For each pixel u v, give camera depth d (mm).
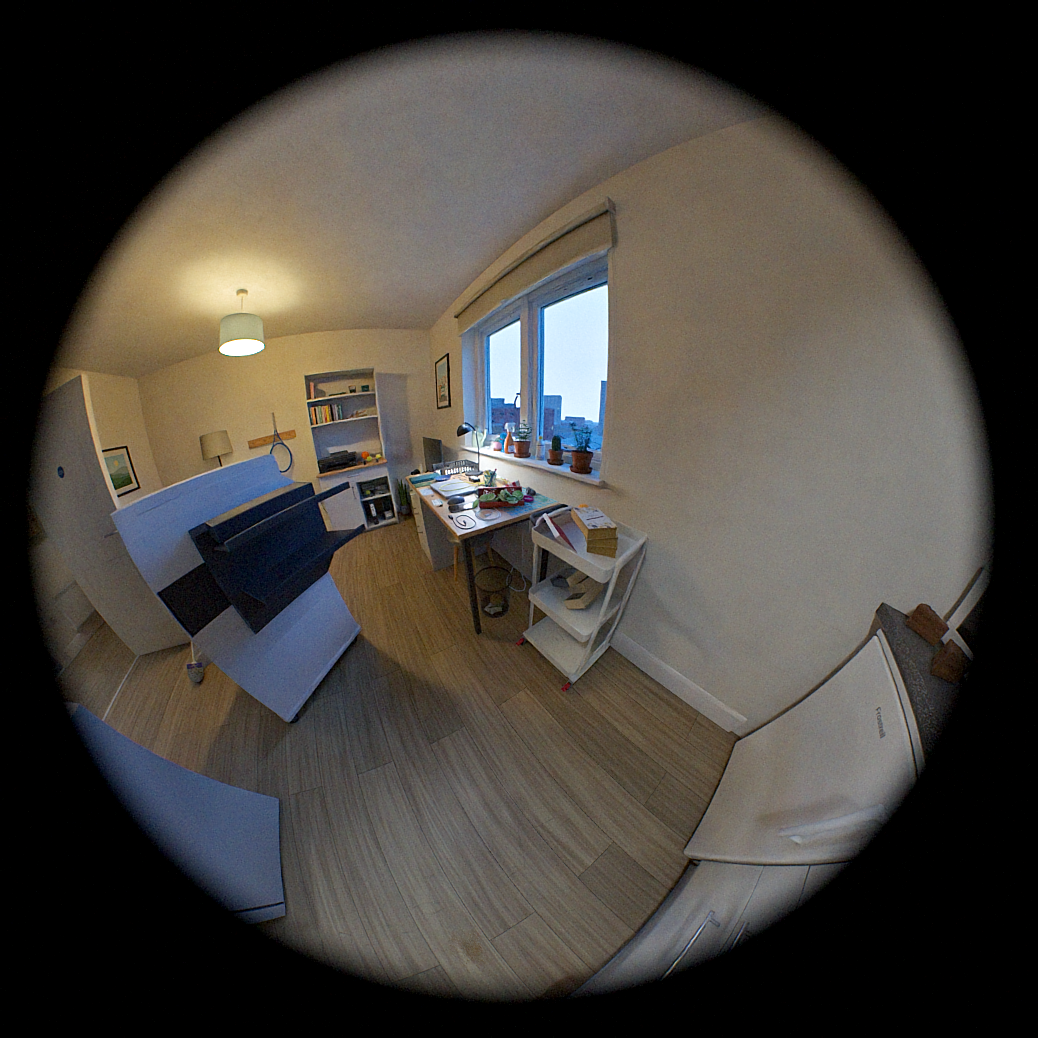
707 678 661
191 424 961
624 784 481
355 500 2154
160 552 212
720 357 440
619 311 640
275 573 472
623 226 435
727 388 460
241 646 437
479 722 776
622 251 500
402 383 2344
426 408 2646
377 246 704
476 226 694
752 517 492
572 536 883
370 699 803
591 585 909
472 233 749
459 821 392
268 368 1356
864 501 189
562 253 673
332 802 339
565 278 857
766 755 259
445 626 1289
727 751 454
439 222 629
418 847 282
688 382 555
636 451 803
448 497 1249
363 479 2156
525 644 1182
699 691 681
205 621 326
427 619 1329
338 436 2128
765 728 356
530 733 731
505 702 870
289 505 509
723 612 607
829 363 188
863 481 186
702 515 640
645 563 883
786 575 408
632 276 530
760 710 434
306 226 369
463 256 961
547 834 353
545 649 1060
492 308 1187
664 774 473
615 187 340
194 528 316
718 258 288
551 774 564
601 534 701
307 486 665
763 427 406
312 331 1470
